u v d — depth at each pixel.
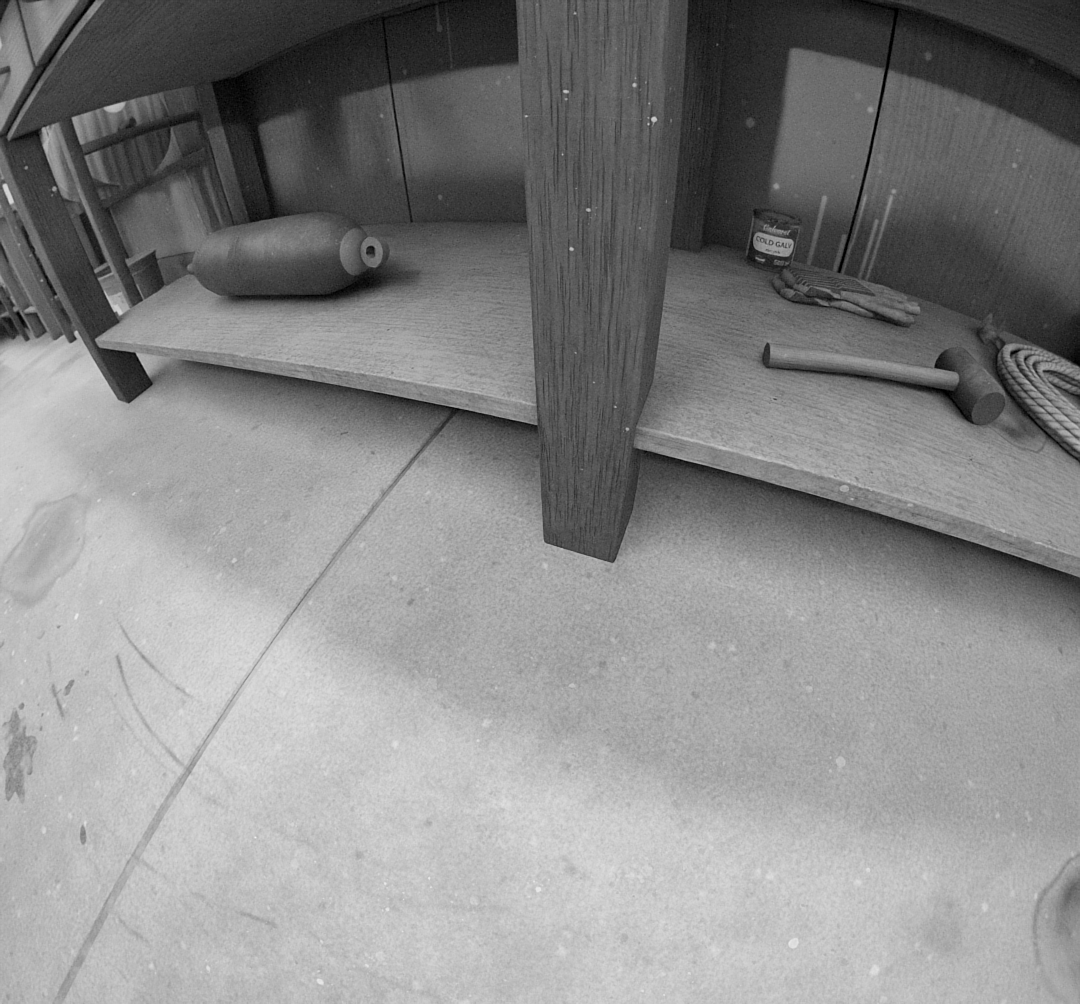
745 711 0.384
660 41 0.164
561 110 0.210
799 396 0.407
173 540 0.547
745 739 0.365
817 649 0.420
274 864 0.284
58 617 0.441
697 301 0.565
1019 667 0.359
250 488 0.618
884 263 0.682
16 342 1.756
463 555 0.526
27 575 0.489
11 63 0.214
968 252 0.578
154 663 0.412
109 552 0.530
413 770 0.357
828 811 0.306
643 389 0.363
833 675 0.398
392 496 0.596
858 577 0.477
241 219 1.022
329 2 0.450
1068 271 0.475
